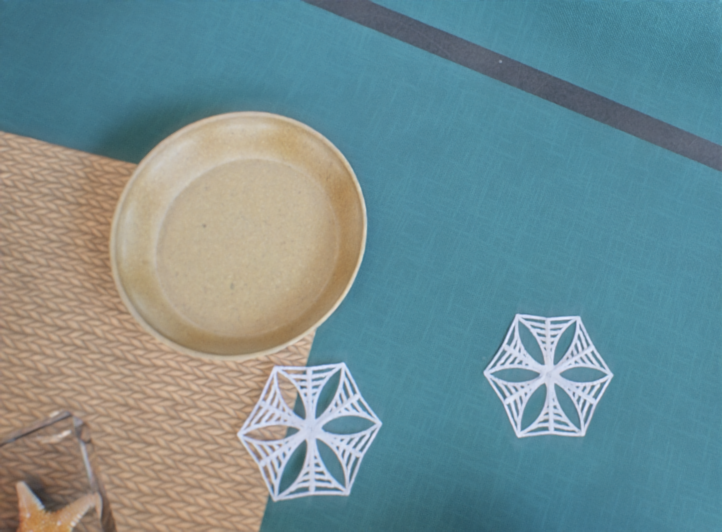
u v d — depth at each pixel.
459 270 0.518
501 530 0.462
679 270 0.539
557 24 0.555
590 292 0.525
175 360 0.468
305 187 0.516
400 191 0.533
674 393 0.508
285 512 0.449
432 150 0.548
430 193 0.535
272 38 0.561
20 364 0.454
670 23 0.537
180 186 0.502
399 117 0.554
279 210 0.507
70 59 0.535
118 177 0.505
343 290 0.473
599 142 0.560
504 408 0.489
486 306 0.512
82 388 0.454
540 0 0.549
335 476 0.460
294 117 0.542
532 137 0.559
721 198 0.558
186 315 0.474
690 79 0.554
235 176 0.512
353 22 0.564
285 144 0.516
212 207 0.502
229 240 0.496
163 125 0.527
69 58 0.536
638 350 0.515
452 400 0.486
